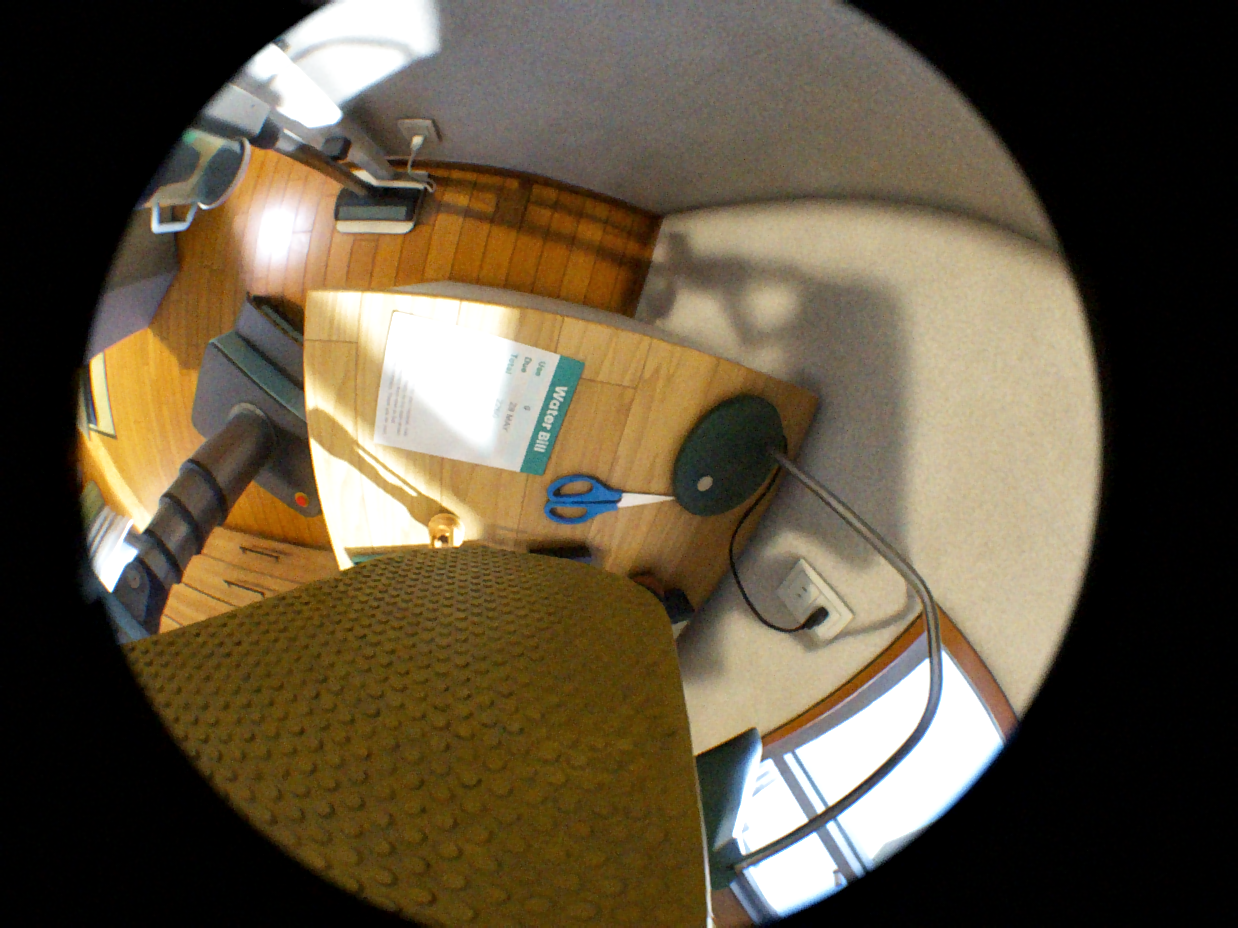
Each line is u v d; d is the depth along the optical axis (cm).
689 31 9.8
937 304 19.2
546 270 82.0
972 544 14.8
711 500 35.1
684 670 54.2
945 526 18.7
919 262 20.2
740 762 9.6
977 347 15.0
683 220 68.3
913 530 22.6
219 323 49.5
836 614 29.1
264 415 51.8
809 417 37.0
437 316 20.2
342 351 18.8
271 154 31.0
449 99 26.3
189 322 41.4
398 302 18.8
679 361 27.6
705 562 44.8
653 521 36.4
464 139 42.6
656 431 30.4
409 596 7.1
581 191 70.1
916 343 23.0
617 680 5.1
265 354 53.9
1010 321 9.7
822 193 30.7
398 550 28.4
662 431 30.6
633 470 31.9
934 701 7.0
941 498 19.8
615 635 6.7
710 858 5.4
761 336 47.7
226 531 72.3
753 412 31.0
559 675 5.1
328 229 55.2
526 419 26.0
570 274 84.4
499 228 72.5
